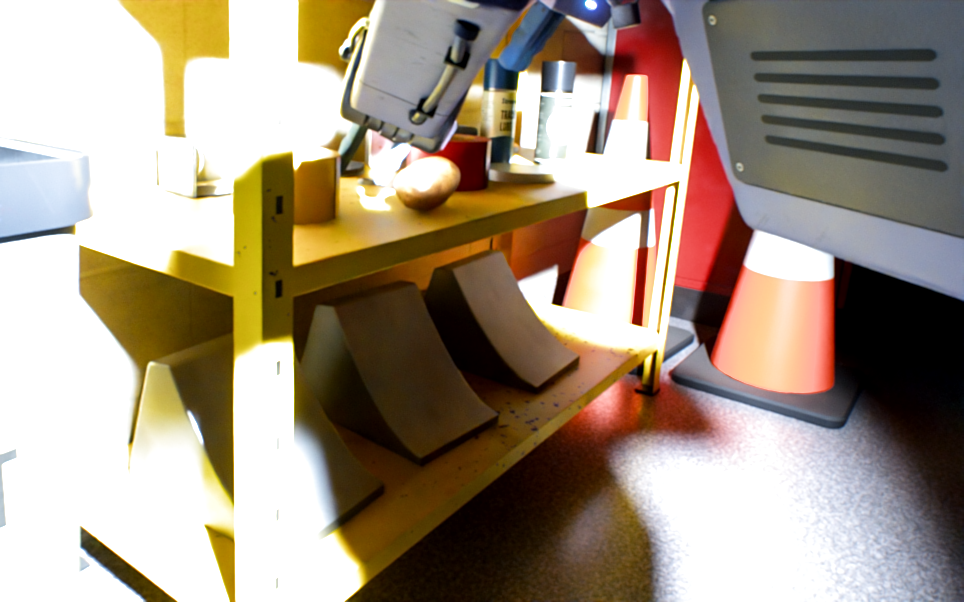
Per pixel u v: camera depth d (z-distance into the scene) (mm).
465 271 1390
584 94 2124
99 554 1047
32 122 889
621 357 1484
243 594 724
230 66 1114
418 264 1607
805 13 250
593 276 1859
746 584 1039
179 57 1041
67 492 611
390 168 951
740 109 303
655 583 1034
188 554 845
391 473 1029
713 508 1219
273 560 709
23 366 553
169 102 1041
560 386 1336
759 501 1245
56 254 556
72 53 919
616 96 2177
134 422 1091
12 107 867
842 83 245
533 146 1933
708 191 2056
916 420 1569
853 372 1747
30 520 585
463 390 1207
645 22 2091
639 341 1577
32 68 877
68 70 919
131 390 1076
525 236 1988
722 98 312
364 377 1106
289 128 625
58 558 614
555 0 787
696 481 1299
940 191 223
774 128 287
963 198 216
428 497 975
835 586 1042
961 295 232
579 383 1352
